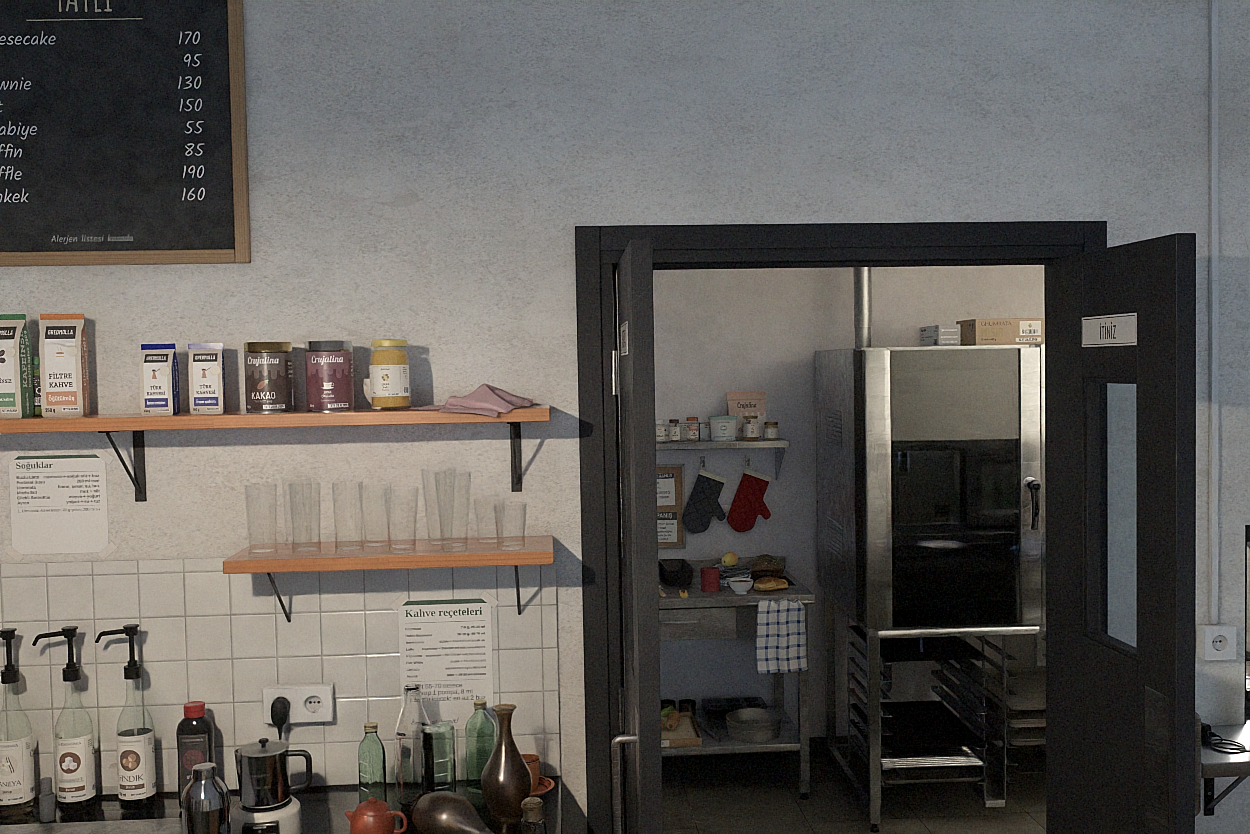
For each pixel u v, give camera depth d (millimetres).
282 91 2648
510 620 2723
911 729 4944
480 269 2695
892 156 2751
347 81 2657
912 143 2753
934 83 2751
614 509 2736
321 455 2686
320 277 2670
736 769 5411
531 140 2691
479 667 2721
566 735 2752
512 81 2683
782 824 4752
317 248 2667
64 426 2406
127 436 2654
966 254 2771
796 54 2726
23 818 2537
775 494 5575
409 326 2689
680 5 2703
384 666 2706
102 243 2618
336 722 2704
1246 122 2808
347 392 2521
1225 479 2840
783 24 2721
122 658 2664
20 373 2471
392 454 2697
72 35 2595
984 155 2767
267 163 2652
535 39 2683
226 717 2686
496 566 2715
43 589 2646
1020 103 2768
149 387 2478
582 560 2729
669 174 2716
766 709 5241
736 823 4773
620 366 2639
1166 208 2803
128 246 2622
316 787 2698
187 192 2626
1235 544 2848
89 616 2655
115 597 2658
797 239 2734
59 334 2501
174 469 2664
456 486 2711
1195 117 2799
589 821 2754
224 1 2615
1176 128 2797
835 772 5345
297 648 2691
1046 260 2834
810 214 2743
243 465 2675
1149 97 2789
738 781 5254
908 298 5582
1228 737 2769
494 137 2685
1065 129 2778
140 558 2667
